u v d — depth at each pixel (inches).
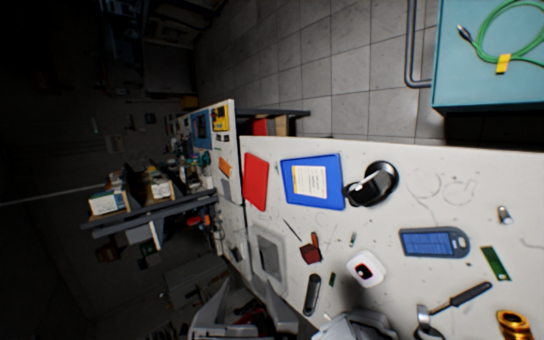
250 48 75.23
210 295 137.63
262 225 37.42
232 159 42.96
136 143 126.71
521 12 8.97
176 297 128.27
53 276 96.53
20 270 73.27
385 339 17.88
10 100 79.96
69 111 97.37
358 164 19.50
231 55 87.42
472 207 12.48
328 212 24.01
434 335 15.11
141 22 88.35
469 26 10.83
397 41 36.42
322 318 29.19
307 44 54.12
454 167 12.96
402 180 16.28
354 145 19.40
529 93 9.50
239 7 74.85
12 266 69.47
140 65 109.27
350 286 23.37
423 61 33.86
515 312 11.13
